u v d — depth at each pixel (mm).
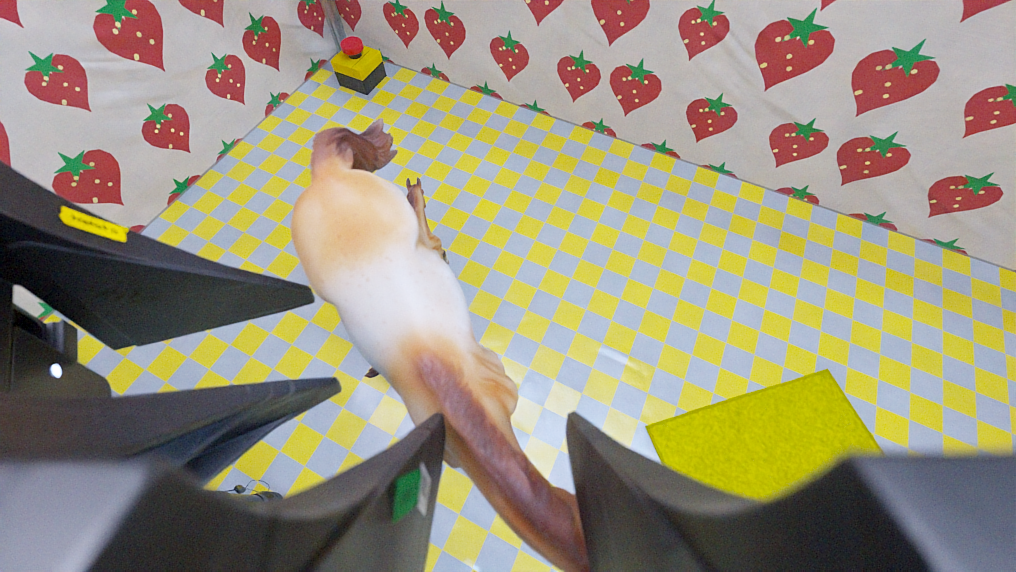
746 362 570
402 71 863
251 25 702
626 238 667
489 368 167
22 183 122
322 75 857
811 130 606
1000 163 535
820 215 688
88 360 572
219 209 694
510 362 571
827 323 598
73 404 104
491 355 184
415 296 160
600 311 607
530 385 556
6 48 465
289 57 791
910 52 488
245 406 141
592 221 683
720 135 675
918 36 474
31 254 124
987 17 438
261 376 561
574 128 784
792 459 510
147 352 577
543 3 634
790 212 691
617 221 683
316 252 157
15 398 94
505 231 673
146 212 667
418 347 155
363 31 839
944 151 552
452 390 143
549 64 711
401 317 157
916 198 616
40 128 516
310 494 71
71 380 145
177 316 171
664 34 592
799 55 540
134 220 656
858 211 672
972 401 546
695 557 53
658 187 717
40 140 520
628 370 565
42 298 140
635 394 550
